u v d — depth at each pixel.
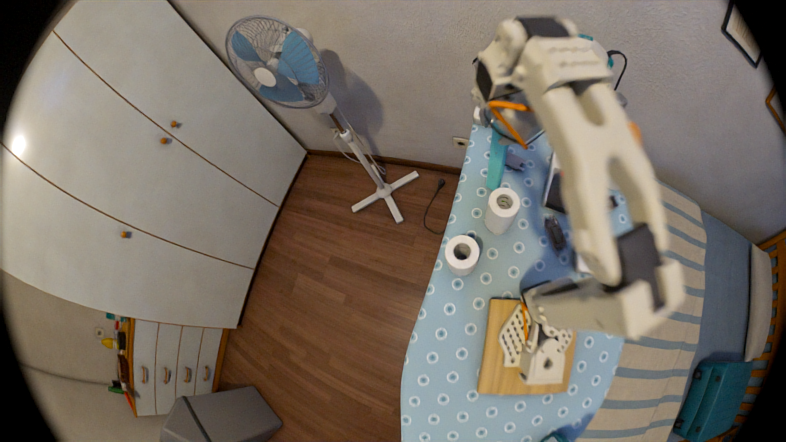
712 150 0.263
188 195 0.928
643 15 0.176
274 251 1.570
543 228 0.330
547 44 0.080
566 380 0.225
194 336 1.126
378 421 0.992
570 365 0.232
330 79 0.937
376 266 1.321
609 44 0.333
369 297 1.268
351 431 0.995
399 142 1.290
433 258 1.248
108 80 0.309
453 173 1.383
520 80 0.106
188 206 0.941
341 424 1.024
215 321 1.182
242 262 1.369
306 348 1.253
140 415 0.514
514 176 0.374
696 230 0.393
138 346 0.687
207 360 1.216
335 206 1.545
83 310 0.458
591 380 0.220
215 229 1.135
